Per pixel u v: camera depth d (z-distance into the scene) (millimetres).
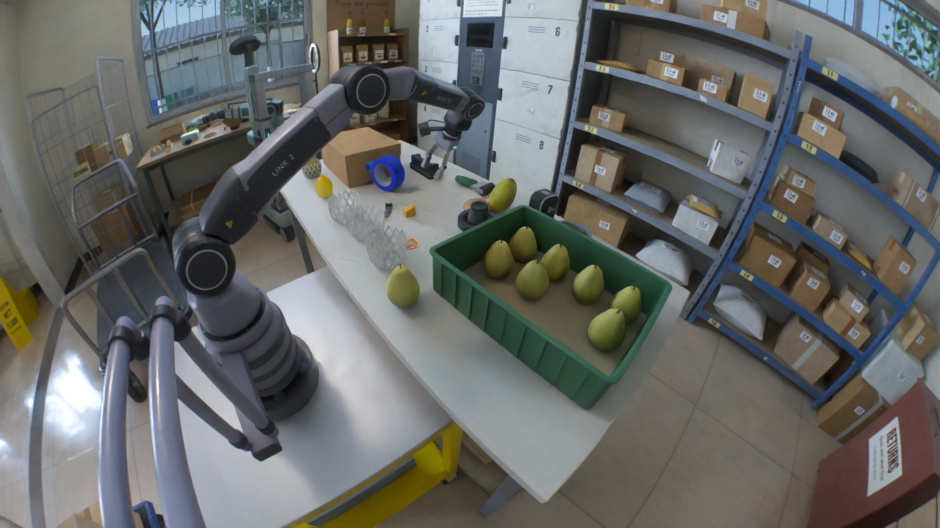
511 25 1829
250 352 410
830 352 924
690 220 1503
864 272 703
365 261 724
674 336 1584
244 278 435
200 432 416
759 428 1018
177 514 53
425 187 1062
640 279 606
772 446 911
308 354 577
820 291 967
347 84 403
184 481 69
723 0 869
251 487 365
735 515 696
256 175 357
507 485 502
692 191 1783
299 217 868
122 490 51
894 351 515
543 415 444
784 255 1111
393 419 531
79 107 1061
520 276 628
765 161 1045
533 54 1821
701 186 1720
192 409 206
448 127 696
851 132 775
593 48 1703
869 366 670
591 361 523
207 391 494
